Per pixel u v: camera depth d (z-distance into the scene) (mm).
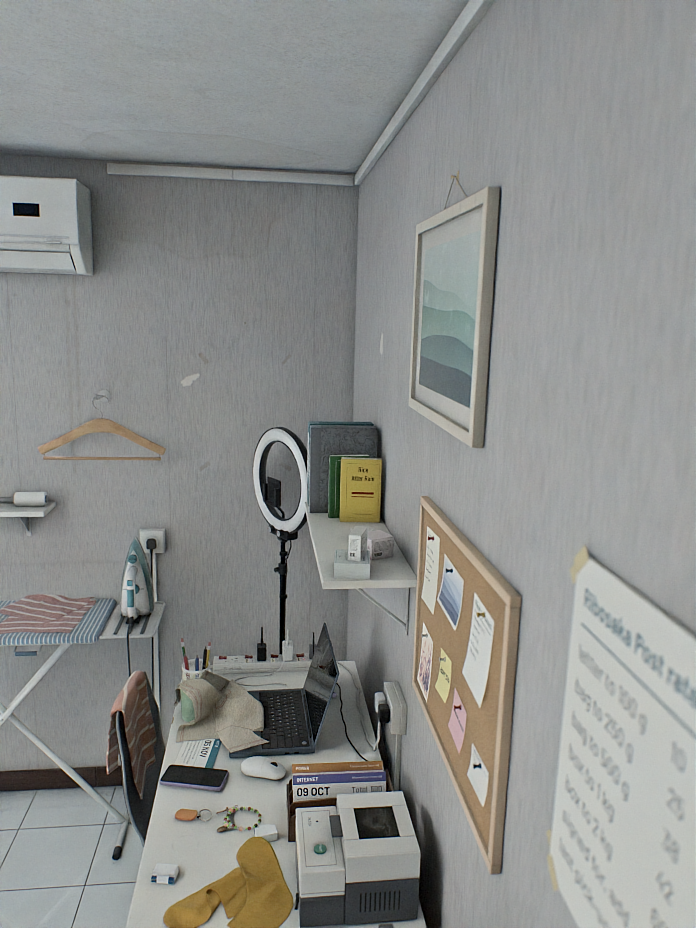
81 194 2376
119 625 2489
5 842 2606
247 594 2854
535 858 918
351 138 2105
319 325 2684
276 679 2280
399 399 1828
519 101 980
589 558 753
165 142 2215
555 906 855
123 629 2471
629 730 671
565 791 812
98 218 2521
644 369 659
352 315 2691
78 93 1743
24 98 1796
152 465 2711
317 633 2921
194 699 1986
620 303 703
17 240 2324
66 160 2474
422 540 1510
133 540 2559
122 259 2557
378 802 1480
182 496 2747
